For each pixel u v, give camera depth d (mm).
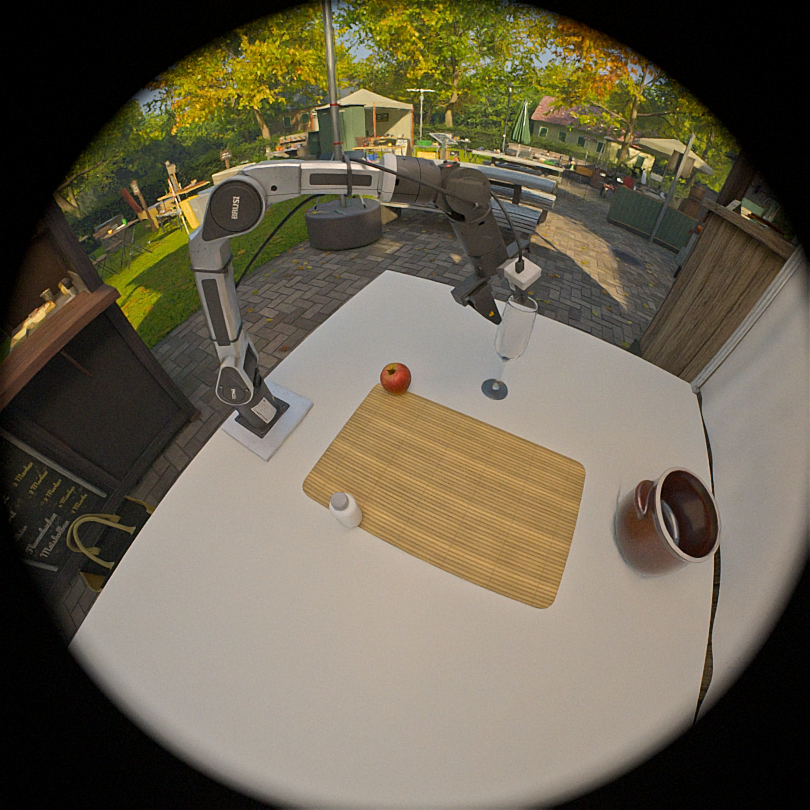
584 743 207
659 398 590
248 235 3258
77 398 749
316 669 292
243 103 10380
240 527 409
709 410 533
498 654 309
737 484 369
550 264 2691
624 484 460
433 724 249
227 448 496
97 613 266
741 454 384
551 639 316
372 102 6709
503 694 272
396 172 229
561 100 10628
